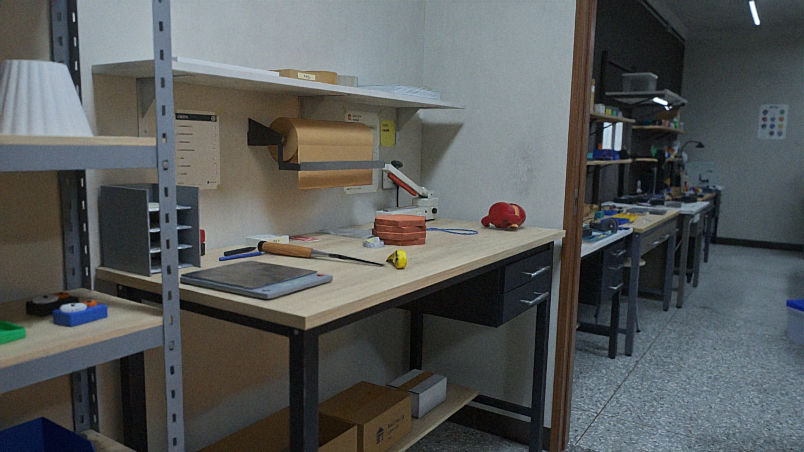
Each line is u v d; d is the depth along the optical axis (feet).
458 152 8.076
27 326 3.515
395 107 7.755
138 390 4.689
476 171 7.960
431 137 8.279
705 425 8.655
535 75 7.385
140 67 4.086
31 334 3.375
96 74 4.440
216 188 5.463
